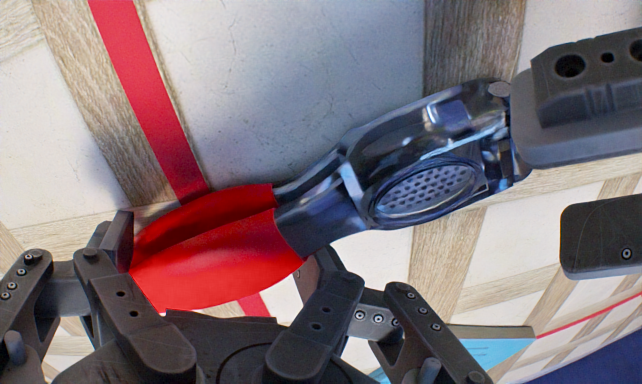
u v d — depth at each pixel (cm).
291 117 14.0
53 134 13.0
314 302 11.1
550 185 18.2
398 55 12.6
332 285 13.2
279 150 15.0
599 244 9.2
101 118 12.9
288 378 7.7
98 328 9.7
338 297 11.6
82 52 11.0
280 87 13.1
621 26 11.7
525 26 12.0
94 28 10.5
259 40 11.8
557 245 22.7
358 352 30.1
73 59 11.1
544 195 18.8
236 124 14.0
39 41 10.3
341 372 9.4
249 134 14.3
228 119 13.8
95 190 15.3
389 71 13.0
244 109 13.6
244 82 12.8
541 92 6.3
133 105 12.8
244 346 9.6
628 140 5.4
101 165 14.4
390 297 13.2
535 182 17.9
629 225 8.8
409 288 13.6
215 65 12.2
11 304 8.1
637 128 5.1
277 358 8.2
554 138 6.3
